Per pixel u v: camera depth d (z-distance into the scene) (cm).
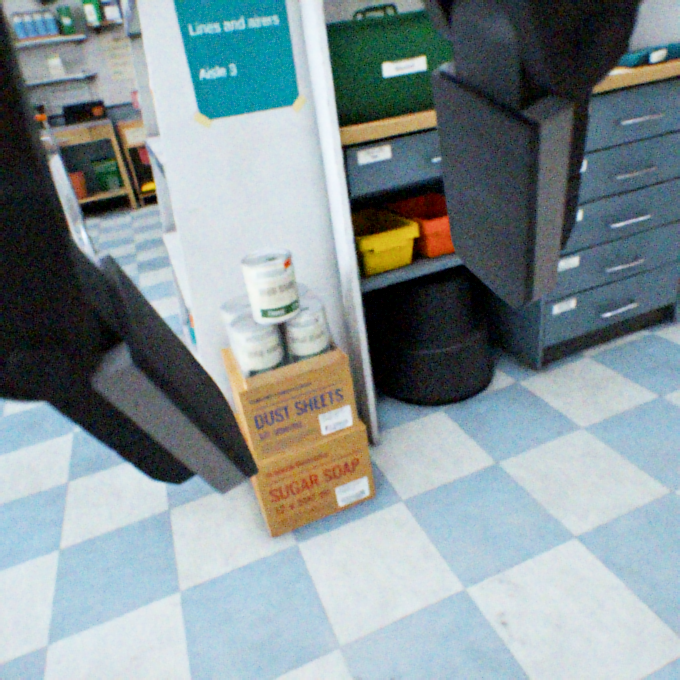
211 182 124.9
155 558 136.9
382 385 188.2
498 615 110.3
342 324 153.2
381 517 138.2
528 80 6.5
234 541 138.1
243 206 129.8
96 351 5.5
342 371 125.2
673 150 169.2
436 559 124.5
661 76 154.7
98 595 129.2
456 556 124.5
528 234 7.9
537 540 125.2
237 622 117.4
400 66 131.7
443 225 154.2
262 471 127.6
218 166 124.1
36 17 493.0
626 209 171.9
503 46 6.4
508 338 198.2
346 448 134.2
